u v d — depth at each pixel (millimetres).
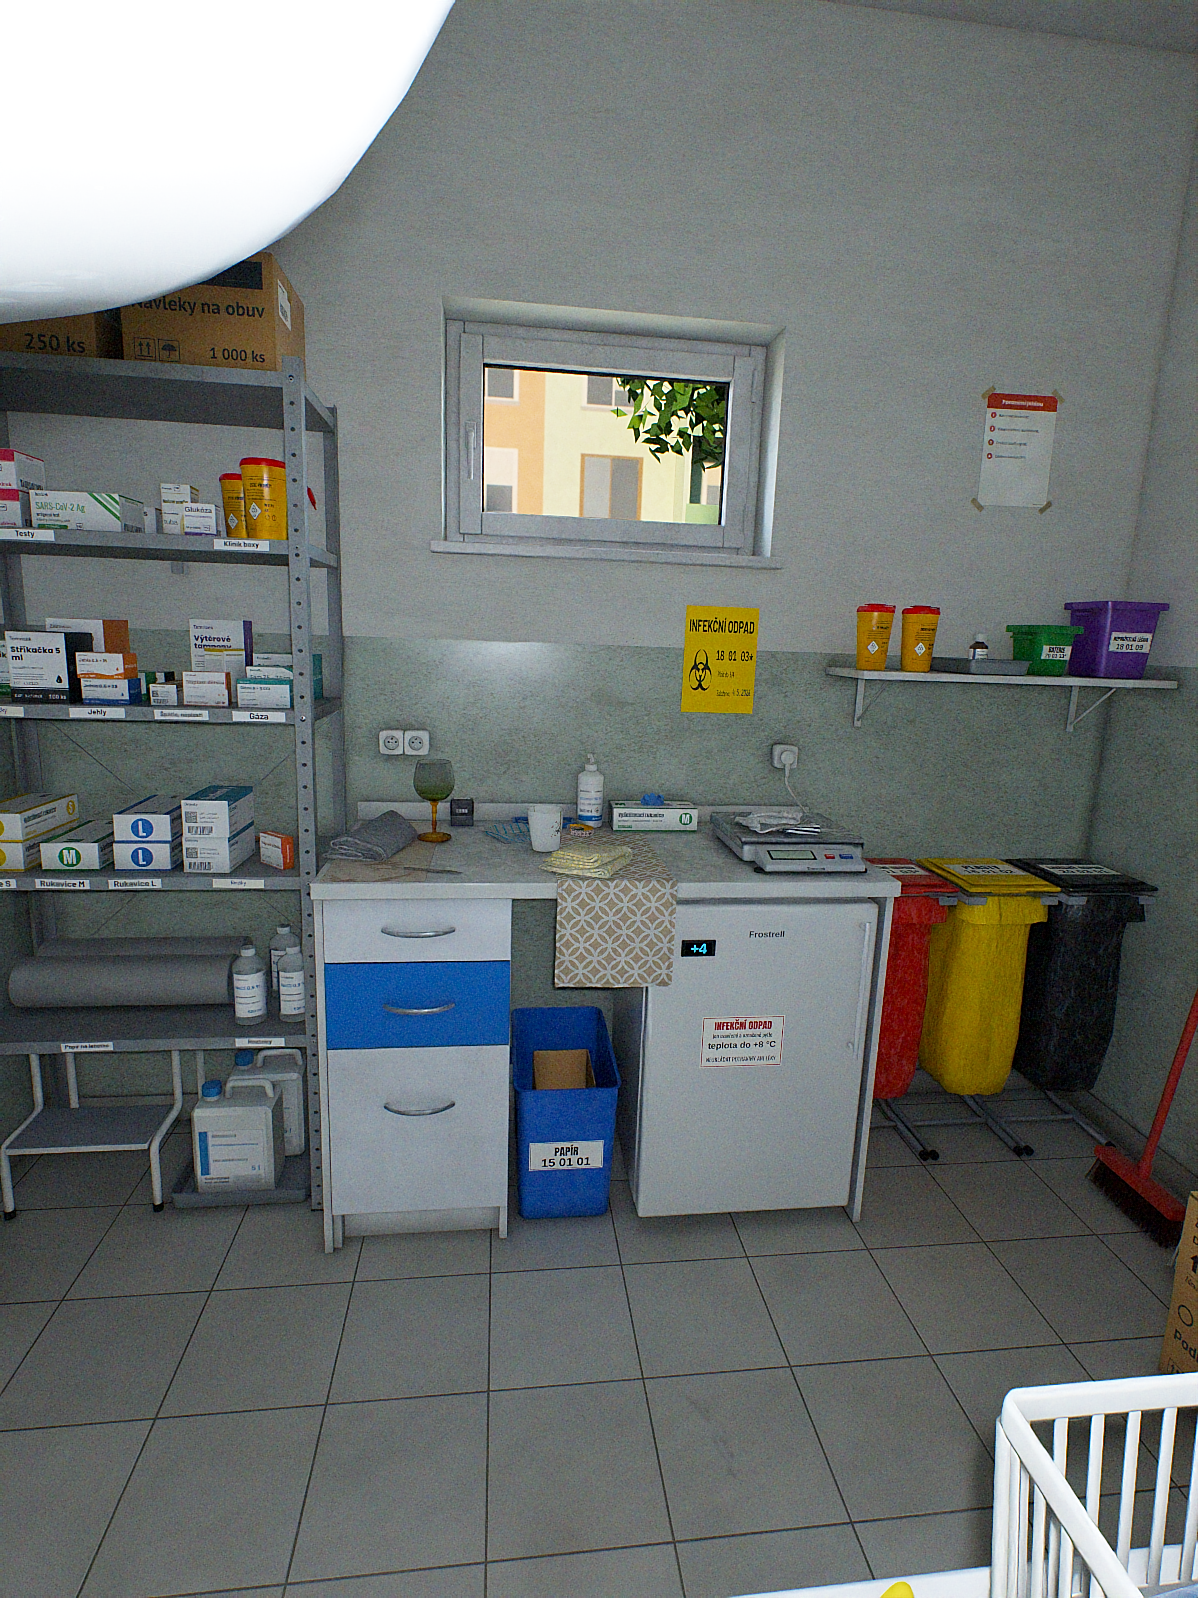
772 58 2078
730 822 2136
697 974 1908
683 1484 1428
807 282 2191
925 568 2382
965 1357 1705
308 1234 1979
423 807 2316
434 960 1814
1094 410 2354
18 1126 2210
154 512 1914
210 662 1931
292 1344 1676
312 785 1857
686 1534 1349
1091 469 2387
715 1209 2037
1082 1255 2005
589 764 2298
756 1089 1986
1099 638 2286
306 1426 1506
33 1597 1229
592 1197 2062
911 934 2224
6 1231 1953
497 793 2351
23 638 1753
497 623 2260
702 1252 1969
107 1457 1438
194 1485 1396
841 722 2440
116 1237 1947
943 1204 2170
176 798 2054
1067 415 2347
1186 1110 2233
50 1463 1424
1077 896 2247
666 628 2321
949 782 2520
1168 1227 2020
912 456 2315
